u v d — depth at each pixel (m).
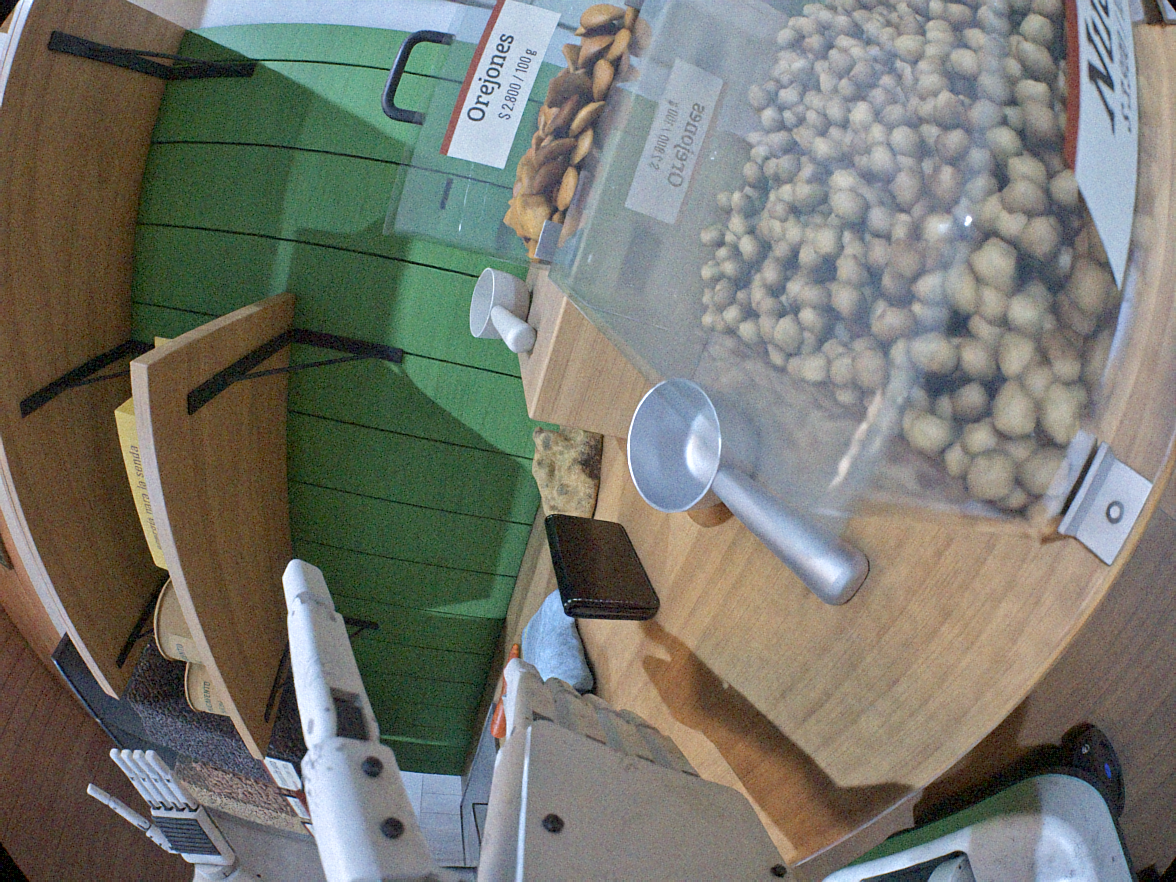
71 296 0.250
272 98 0.331
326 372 0.496
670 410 0.247
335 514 0.584
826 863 0.692
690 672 0.227
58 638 0.565
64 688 0.648
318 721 0.068
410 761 0.945
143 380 0.201
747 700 0.179
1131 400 0.057
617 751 0.107
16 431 0.189
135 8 0.131
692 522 0.263
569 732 0.106
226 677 0.341
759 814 0.144
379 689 0.778
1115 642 0.331
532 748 0.091
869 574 0.139
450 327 0.510
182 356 0.241
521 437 0.593
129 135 0.247
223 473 0.343
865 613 0.136
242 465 0.386
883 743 0.108
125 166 0.266
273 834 1.295
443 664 0.770
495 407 0.567
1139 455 0.054
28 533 0.209
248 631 0.416
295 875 1.147
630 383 0.286
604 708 0.171
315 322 0.466
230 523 0.367
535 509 0.648
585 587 0.269
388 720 0.836
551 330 0.268
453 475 0.597
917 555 0.122
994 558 0.094
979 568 0.098
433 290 0.486
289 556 0.581
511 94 0.209
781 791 0.140
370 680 0.760
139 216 0.331
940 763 0.086
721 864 0.071
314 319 0.465
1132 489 0.054
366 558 0.628
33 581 0.480
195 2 0.222
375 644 0.715
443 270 0.479
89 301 0.286
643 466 0.244
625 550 0.322
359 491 0.577
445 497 0.609
